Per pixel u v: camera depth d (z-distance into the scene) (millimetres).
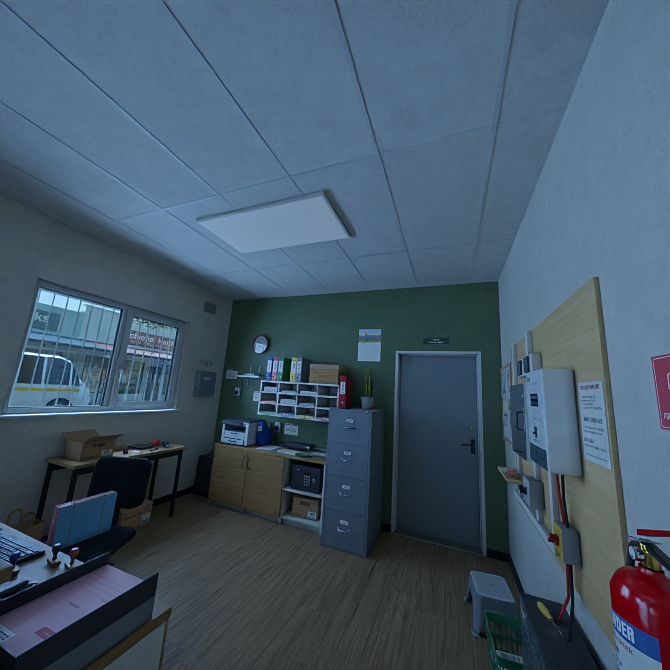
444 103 1355
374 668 1589
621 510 915
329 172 1832
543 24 1051
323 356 3918
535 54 1142
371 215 2242
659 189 750
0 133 1702
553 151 1508
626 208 890
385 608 2042
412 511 3242
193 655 1593
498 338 3165
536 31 1072
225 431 3747
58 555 1203
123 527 2008
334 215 2223
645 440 813
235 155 1747
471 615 2031
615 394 959
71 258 2718
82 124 1603
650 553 627
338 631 1818
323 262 3118
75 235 2749
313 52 1187
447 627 1909
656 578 621
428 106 1374
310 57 1205
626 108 886
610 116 974
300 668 1560
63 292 2718
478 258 2799
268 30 1124
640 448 835
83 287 2805
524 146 1552
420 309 3550
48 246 2563
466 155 1634
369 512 2765
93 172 1975
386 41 1133
